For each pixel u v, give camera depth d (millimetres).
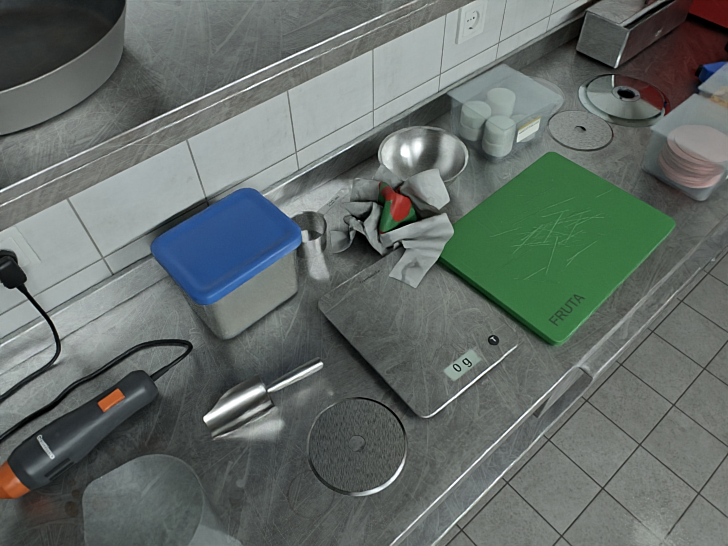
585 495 1634
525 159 1209
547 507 1615
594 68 1426
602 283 980
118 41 491
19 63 514
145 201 910
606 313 959
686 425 1763
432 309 940
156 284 1010
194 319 962
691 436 1740
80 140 449
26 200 432
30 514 764
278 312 969
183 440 828
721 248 1957
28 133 456
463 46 1236
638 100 1312
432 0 605
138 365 907
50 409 861
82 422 782
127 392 814
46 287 879
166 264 838
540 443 1734
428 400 837
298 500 773
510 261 1013
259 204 917
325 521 755
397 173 1159
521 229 1062
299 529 749
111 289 949
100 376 896
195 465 805
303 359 911
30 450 751
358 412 850
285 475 794
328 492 779
